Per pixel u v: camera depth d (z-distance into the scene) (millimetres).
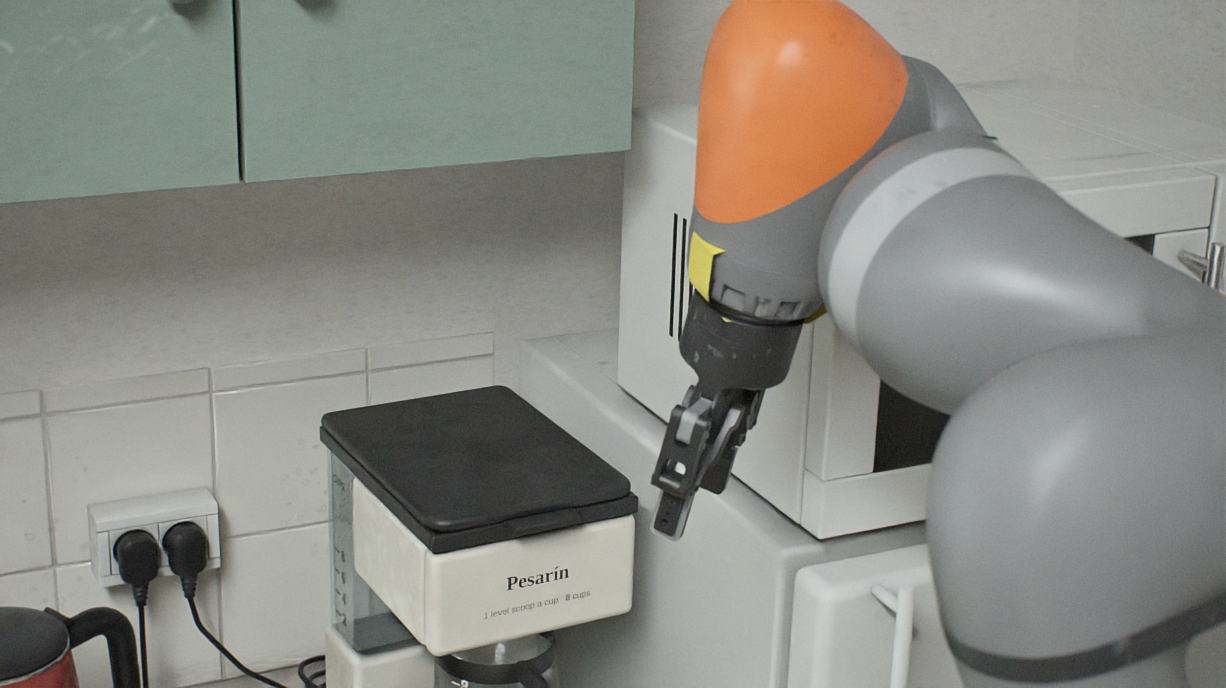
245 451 1822
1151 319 916
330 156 1429
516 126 1488
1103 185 1456
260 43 1379
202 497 1788
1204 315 906
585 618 1582
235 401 1802
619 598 1592
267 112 1397
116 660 1613
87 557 1786
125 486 1780
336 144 1428
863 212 1011
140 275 1729
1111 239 962
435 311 1870
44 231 1678
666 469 1258
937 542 852
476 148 1479
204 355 1780
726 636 1550
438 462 1595
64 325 1713
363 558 1636
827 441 1410
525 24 1464
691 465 1226
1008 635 825
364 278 1826
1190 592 819
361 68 1418
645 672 1703
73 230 1689
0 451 1718
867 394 1412
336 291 1817
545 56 1480
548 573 1548
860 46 1135
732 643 1542
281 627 1900
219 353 1786
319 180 1775
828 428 1407
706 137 1180
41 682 1485
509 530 1507
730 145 1158
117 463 1770
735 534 1514
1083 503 803
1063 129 1623
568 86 1497
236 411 1805
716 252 1190
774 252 1179
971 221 969
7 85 1311
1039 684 826
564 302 1930
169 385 1768
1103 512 804
